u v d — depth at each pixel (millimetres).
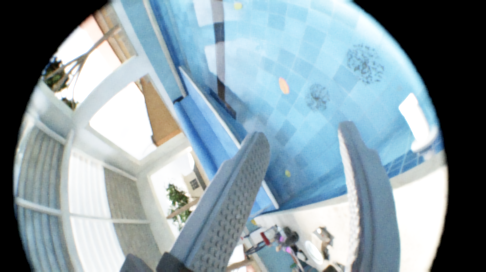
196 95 1596
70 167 1323
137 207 3233
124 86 1473
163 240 3259
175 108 2189
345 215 200
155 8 456
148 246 2838
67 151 1078
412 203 52
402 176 78
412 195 51
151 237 3184
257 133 95
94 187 1922
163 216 3507
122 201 2734
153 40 1053
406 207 62
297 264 2753
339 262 262
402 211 70
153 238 3236
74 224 1095
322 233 294
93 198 1769
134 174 3675
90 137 1712
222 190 68
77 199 1356
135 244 2426
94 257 1208
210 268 54
